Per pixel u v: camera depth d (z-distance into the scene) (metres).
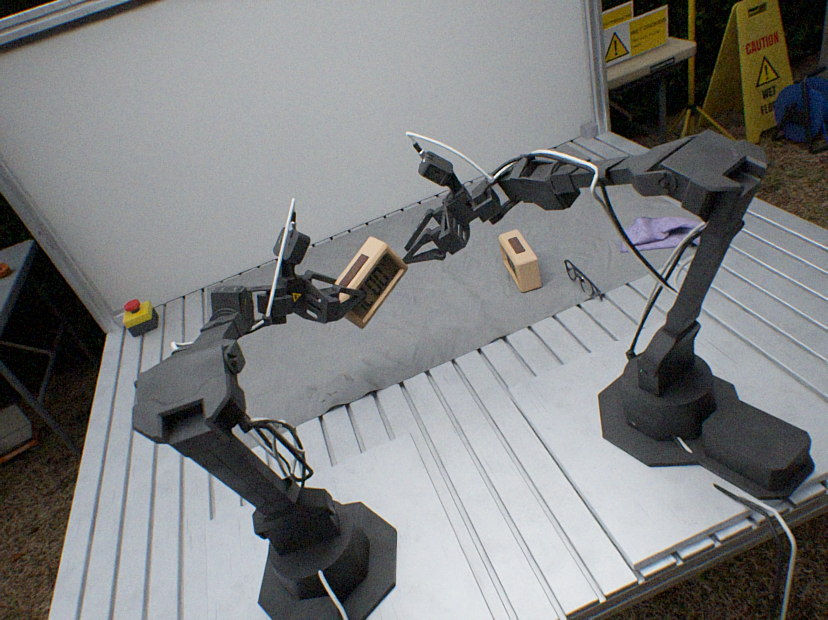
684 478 0.859
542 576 0.830
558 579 0.809
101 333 2.882
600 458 0.921
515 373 1.134
